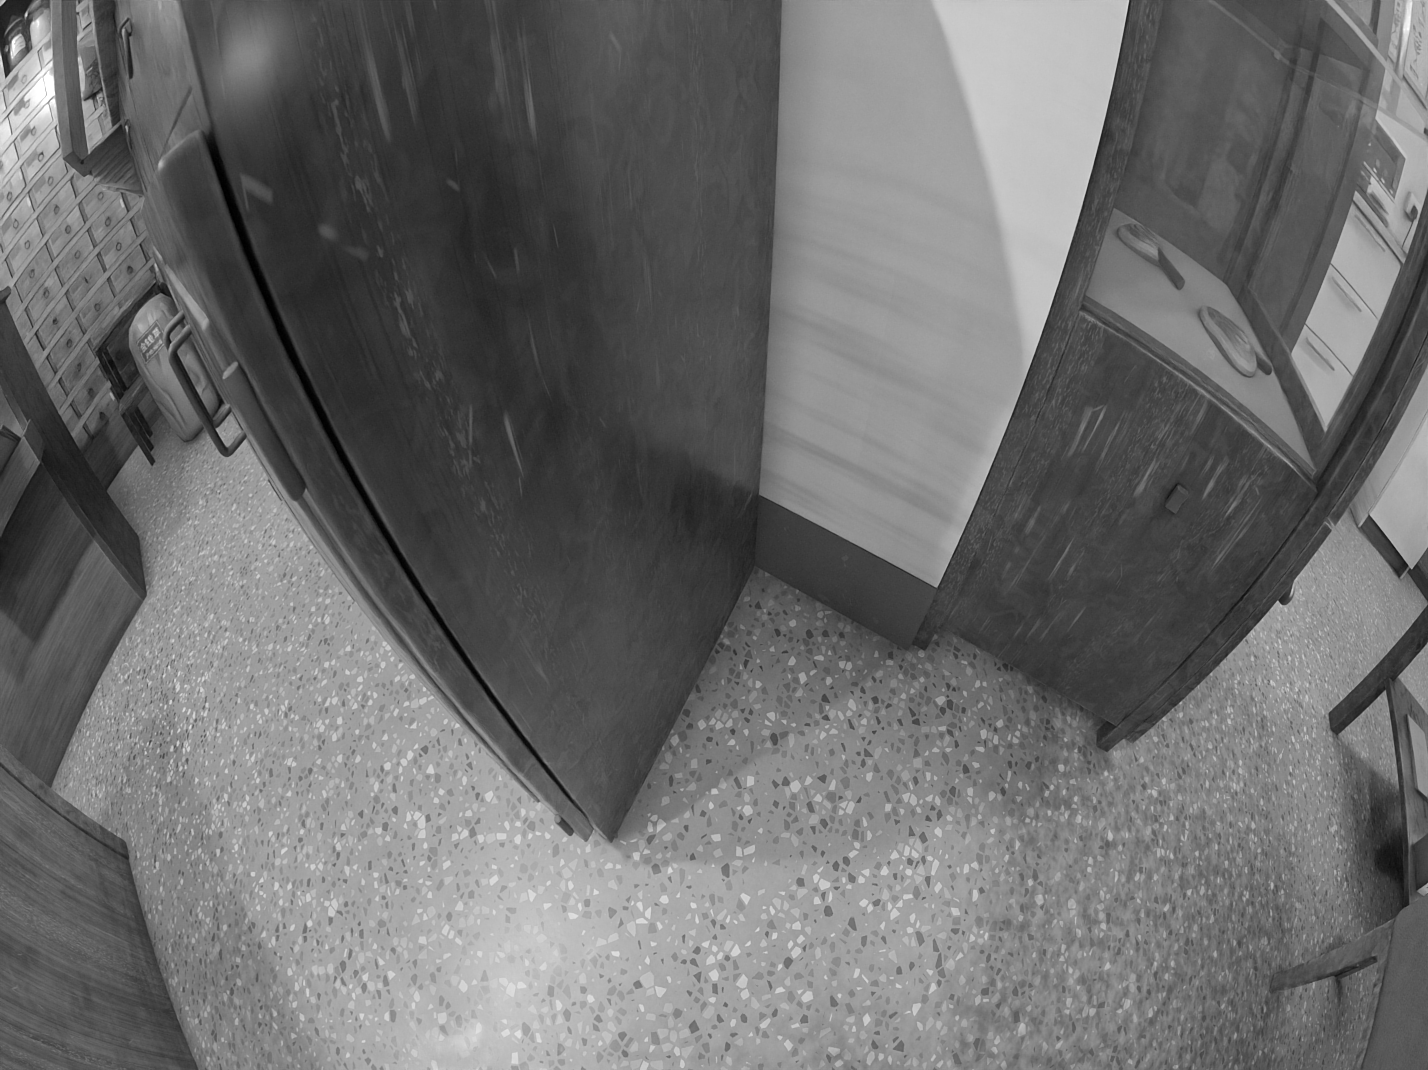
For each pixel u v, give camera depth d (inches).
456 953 20.48
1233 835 19.54
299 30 3.32
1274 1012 11.63
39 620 17.42
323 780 24.70
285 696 27.51
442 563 8.98
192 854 20.13
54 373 27.72
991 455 18.95
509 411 9.46
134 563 31.64
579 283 10.03
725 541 25.31
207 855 20.43
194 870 19.58
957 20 10.53
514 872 23.02
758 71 13.13
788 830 24.26
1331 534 32.33
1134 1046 14.99
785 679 28.76
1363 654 22.87
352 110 4.50
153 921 16.40
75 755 20.64
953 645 29.39
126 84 5.57
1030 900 20.92
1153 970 16.98
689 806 25.08
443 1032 18.17
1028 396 16.87
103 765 21.29
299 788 24.20
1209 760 22.77
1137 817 22.06
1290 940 13.70
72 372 31.31
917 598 26.30
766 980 20.36
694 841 24.11
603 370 11.88
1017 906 20.88
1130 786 23.17
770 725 27.33
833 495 25.55
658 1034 19.05
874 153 14.68
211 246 3.51
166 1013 12.71
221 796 22.89
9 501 11.76
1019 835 22.89
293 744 25.72
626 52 8.44
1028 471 18.80
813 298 19.56
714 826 24.50
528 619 12.21
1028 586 22.08
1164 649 18.49
